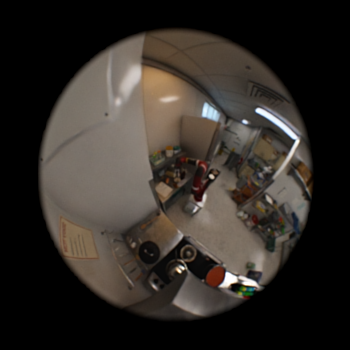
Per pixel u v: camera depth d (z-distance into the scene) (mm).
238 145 3856
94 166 203
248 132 2932
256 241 881
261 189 1051
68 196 108
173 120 1034
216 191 2266
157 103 690
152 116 763
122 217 498
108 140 210
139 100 207
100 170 234
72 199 129
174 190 1184
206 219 1606
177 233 727
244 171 2449
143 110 638
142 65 251
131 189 446
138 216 701
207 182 933
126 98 167
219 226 1450
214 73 379
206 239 1254
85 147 142
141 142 338
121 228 554
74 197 140
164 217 858
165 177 1382
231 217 1591
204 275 327
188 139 1220
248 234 1125
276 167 1260
